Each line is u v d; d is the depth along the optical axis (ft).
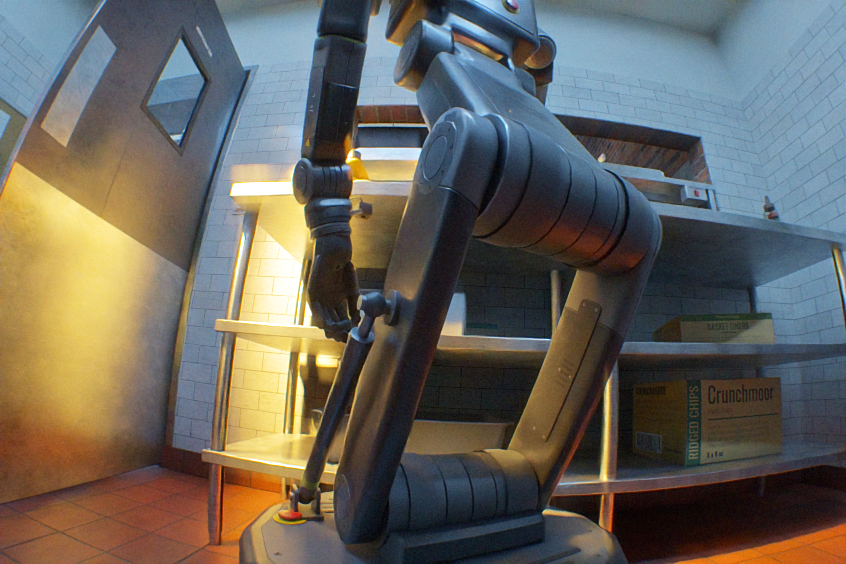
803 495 3.463
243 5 6.368
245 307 4.854
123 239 3.498
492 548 1.309
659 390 3.426
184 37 3.840
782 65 4.460
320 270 1.628
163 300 4.400
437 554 1.201
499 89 1.534
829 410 3.780
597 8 6.208
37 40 4.491
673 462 3.008
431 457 1.510
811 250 3.161
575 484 2.543
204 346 4.730
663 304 4.751
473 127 0.953
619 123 5.540
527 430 1.721
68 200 2.619
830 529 2.360
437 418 4.038
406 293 1.100
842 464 3.389
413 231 1.133
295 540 1.298
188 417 4.491
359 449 1.245
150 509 2.850
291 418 4.230
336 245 1.648
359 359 1.197
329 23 1.366
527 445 1.699
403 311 1.097
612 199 1.167
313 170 1.590
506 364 4.145
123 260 3.534
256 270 4.979
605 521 2.492
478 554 1.287
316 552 1.219
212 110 4.990
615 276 1.438
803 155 4.347
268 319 4.808
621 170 5.302
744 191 5.184
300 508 1.640
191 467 4.289
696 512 3.623
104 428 3.216
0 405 1.951
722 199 5.144
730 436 2.892
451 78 1.428
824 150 3.923
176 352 4.680
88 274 2.996
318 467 1.468
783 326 4.615
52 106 2.213
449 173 0.981
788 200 4.765
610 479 2.570
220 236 5.125
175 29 3.612
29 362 2.275
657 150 10.767
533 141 1.009
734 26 5.424
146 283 4.004
